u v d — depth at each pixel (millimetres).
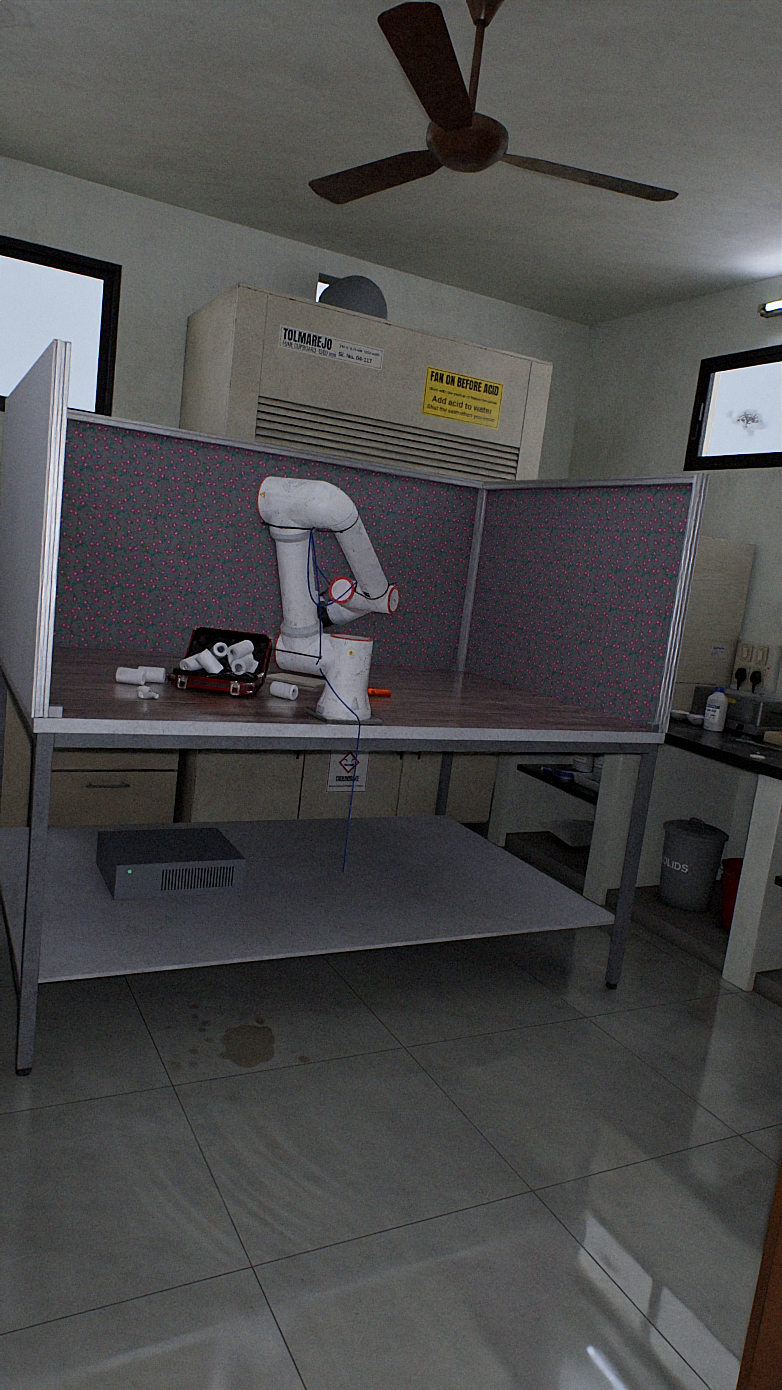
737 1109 2415
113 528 3256
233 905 2782
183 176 3681
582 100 2738
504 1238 1844
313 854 3338
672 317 4554
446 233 3962
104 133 3367
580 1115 2302
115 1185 1862
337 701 2420
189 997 2658
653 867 3938
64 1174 1876
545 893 3219
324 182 2654
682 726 3696
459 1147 2117
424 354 3877
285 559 2343
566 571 3399
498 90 2738
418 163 2439
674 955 3395
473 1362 1547
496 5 2254
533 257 4130
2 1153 1916
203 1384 1448
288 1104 2203
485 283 4585
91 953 2361
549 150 3082
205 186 3758
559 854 4240
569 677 3361
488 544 3872
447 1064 2465
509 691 3487
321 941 2601
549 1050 2602
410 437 3924
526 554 3627
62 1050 2315
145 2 2501
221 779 3824
